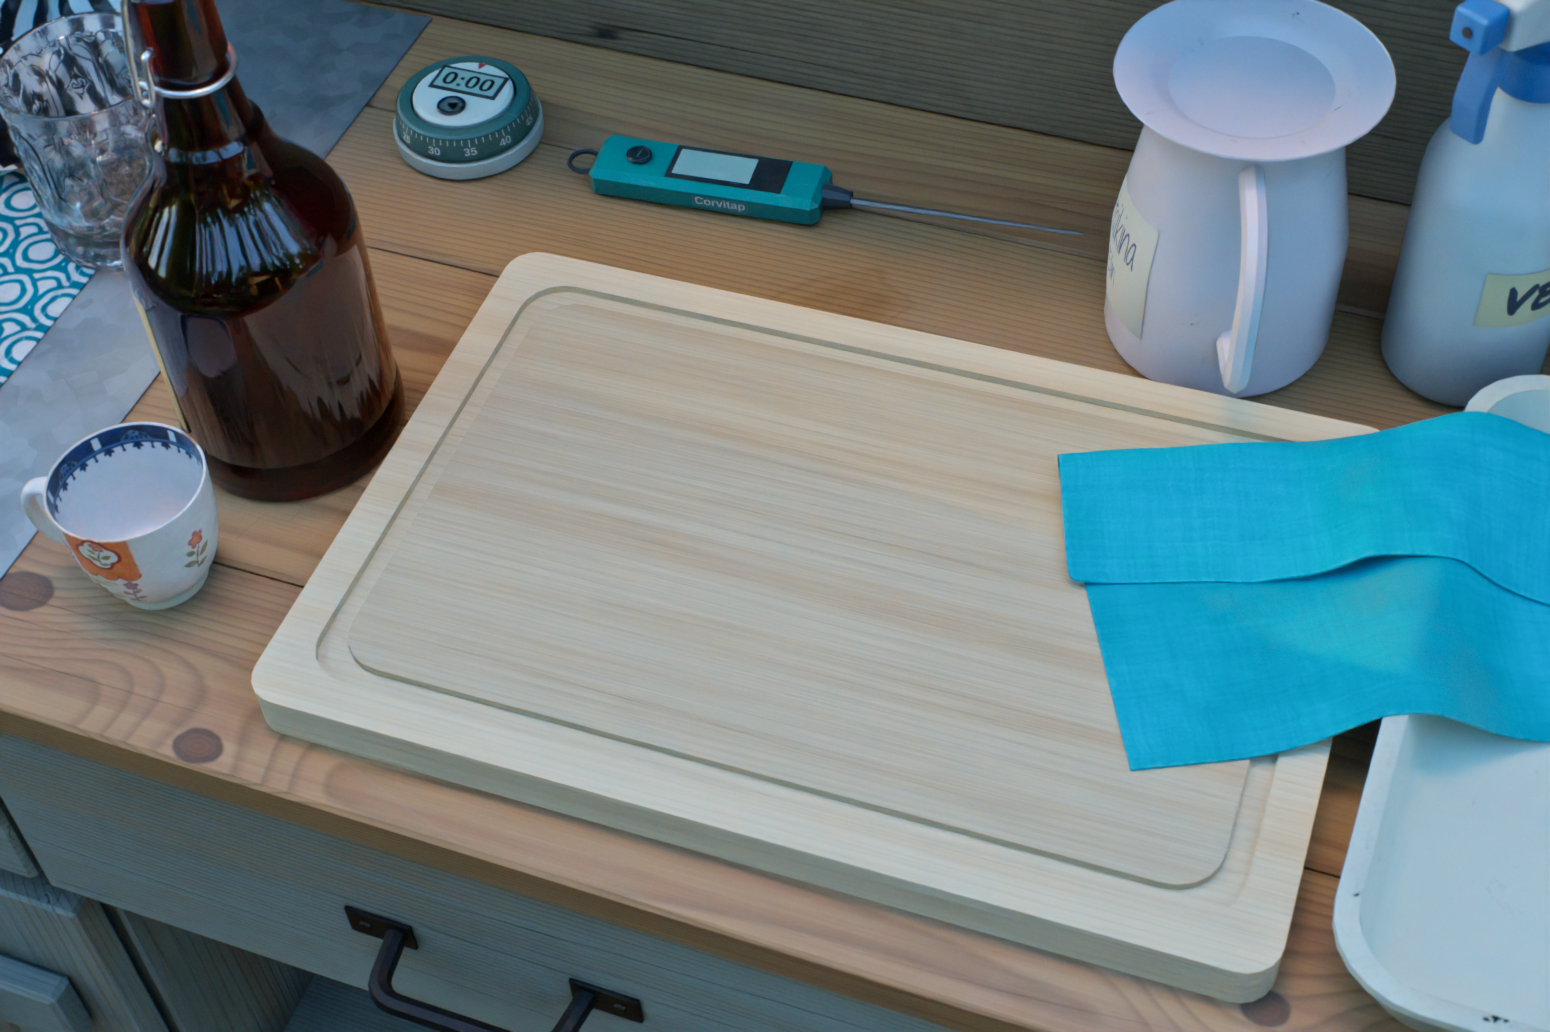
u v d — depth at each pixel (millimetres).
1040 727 841
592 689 864
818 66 1126
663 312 1010
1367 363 991
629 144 1093
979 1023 795
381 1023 1310
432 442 958
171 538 887
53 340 1043
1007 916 794
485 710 865
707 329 1001
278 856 915
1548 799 831
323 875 913
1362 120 877
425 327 1038
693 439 951
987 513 914
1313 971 791
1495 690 847
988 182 1086
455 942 915
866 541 908
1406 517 873
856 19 1095
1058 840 808
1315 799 814
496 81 1113
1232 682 849
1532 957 787
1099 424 944
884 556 902
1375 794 793
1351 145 1043
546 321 1005
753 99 1139
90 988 1122
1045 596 884
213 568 945
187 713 894
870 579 894
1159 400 952
